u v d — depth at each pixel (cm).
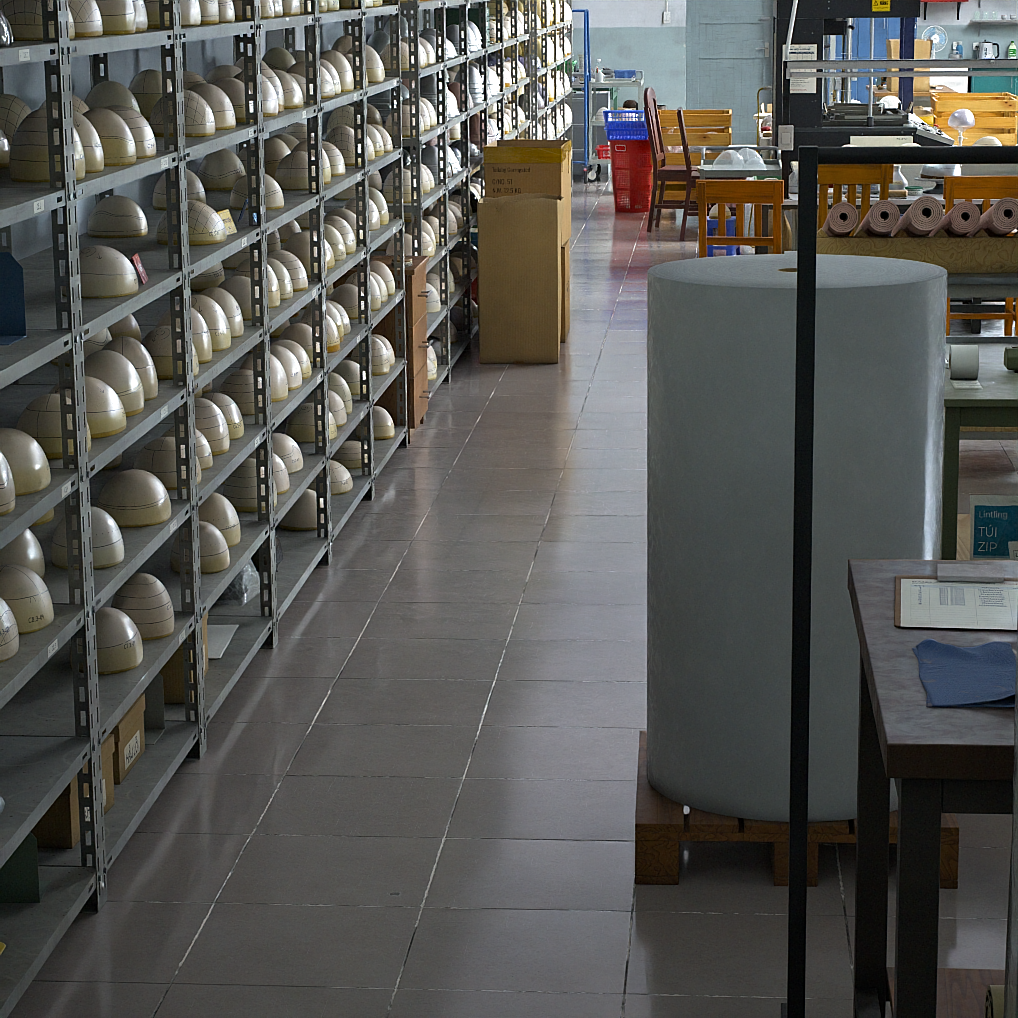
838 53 2644.1
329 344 838.3
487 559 823.9
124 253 630.9
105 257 545.4
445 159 1153.8
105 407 535.3
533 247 1220.3
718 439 516.4
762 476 513.6
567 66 2112.7
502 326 1228.4
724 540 519.8
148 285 565.6
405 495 925.9
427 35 1166.1
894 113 1665.5
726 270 535.1
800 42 1591.5
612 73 2583.1
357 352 969.0
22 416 514.3
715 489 518.9
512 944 498.0
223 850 553.0
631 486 938.3
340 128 908.8
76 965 489.6
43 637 482.3
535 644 719.4
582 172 2370.7
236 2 692.0
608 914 513.3
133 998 473.6
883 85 2490.4
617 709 655.5
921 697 333.1
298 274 776.7
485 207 1217.3
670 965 486.8
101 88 661.9
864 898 415.1
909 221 927.0
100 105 659.7
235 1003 470.8
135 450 670.8
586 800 583.9
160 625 587.6
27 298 544.8
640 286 1530.1
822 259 553.5
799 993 435.8
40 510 471.2
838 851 548.6
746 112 2727.6
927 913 319.6
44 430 511.0
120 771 571.1
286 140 915.4
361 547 842.9
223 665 668.7
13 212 451.8
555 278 1223.8
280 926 508.6
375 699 666.5
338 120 1070.0
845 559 516.4
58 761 497.3
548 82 1884.8
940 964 486.1
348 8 895.1
